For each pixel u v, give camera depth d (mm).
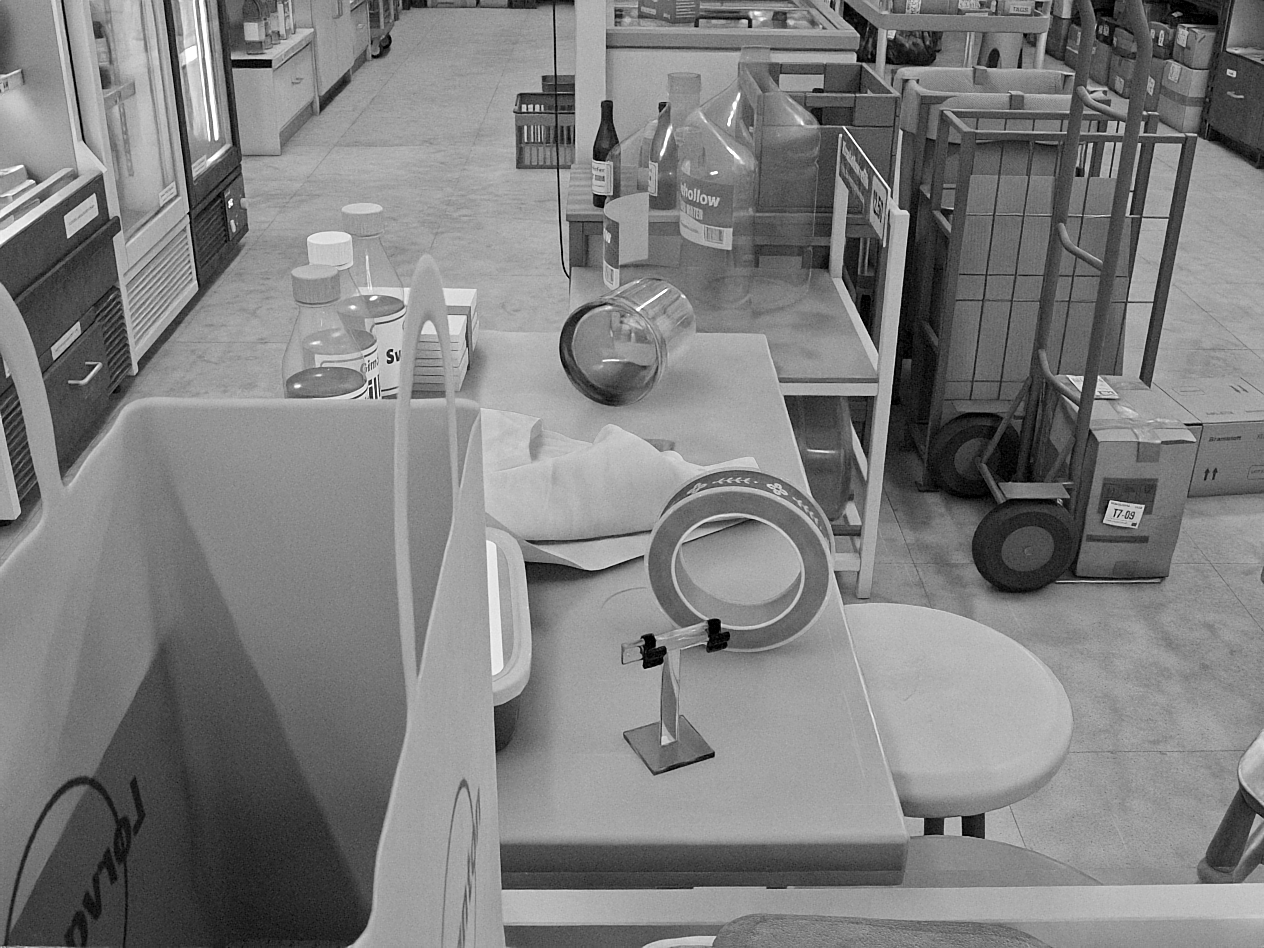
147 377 3476
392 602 491
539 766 677
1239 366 3658
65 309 2954
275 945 562
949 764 1126
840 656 769
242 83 5547
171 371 3515
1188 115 6343
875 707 1197
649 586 835
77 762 404
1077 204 2882
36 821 374
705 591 787
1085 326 2920
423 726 320
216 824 536
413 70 7551
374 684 507
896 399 3379
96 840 419
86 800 411
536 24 9216
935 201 2890
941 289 2947
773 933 539
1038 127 3078
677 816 645
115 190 3277
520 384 1122
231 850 543
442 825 358
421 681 317
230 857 545
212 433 460
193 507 473
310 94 6293
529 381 1128
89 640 414
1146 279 4334
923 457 2973
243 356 3615
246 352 3642
